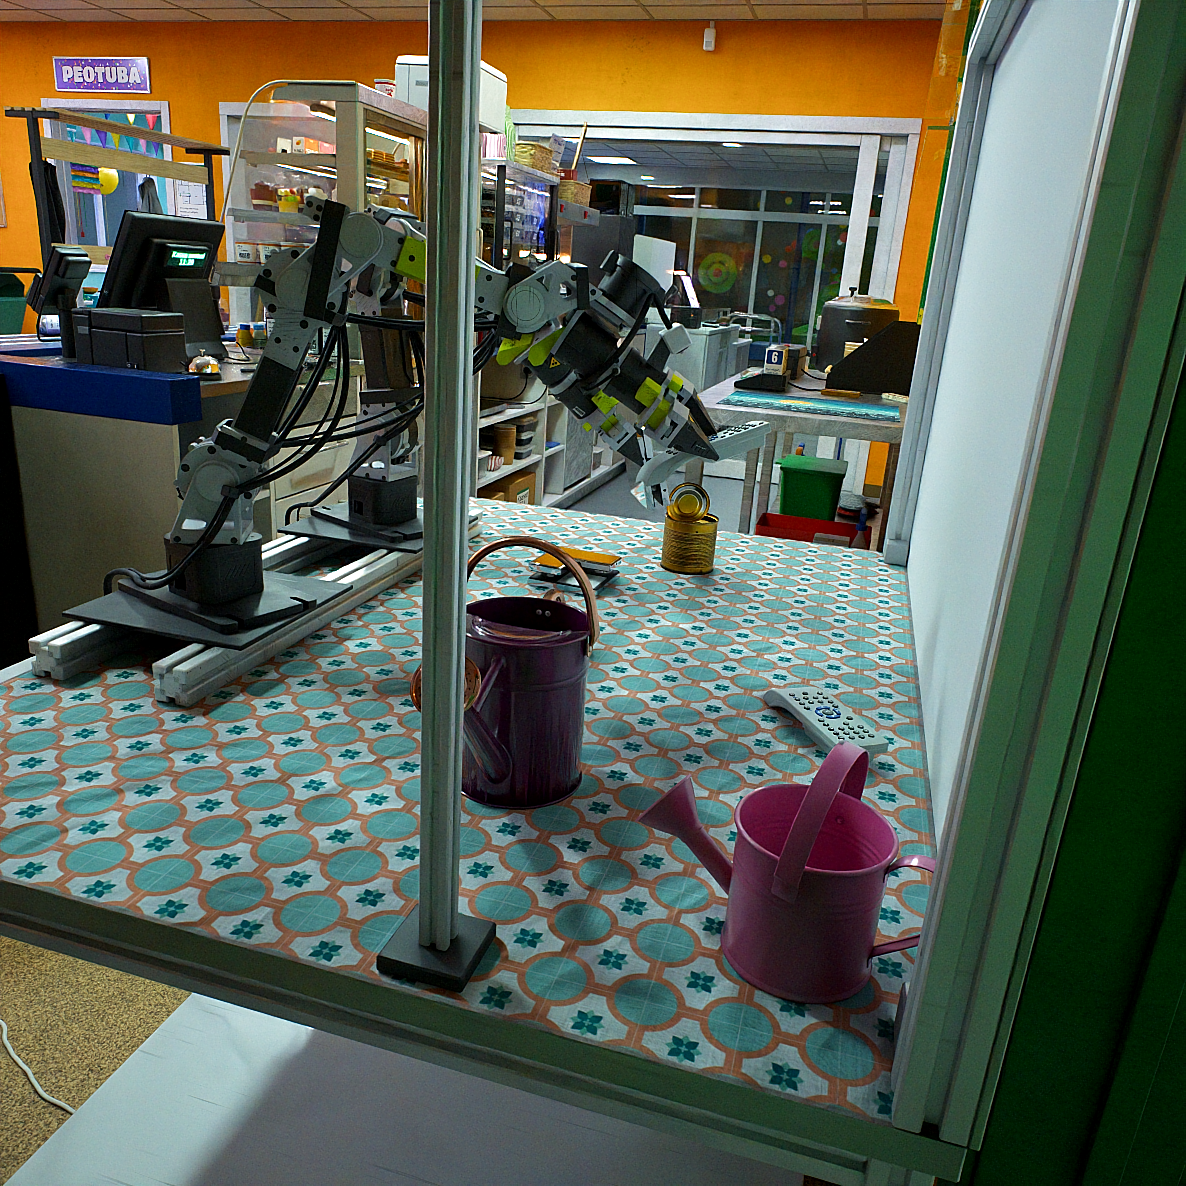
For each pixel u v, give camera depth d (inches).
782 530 131.71
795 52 209.91
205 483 40.44
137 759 33.03
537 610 34.20
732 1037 22.64
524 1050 22.78
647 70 219.69
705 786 33.88
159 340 85.70
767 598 54.95
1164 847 25.30
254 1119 43.44
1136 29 13.83
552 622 34.18
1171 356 14.89
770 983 24.07
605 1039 22.31
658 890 27.91
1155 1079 27.25
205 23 247.21
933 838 31.61
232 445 40.16
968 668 30.20
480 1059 23.93
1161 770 24.75
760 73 213.10
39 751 33.10
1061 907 26.60
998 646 16.93
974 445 37.49
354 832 29.70
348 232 38.17
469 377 20.14
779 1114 21.20
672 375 42.88
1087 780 25.38
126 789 31.17
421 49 233.16
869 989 24.52
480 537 63.31
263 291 38.74
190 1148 41.83
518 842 29.78
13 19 260.51
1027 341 28.63
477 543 61.88
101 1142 41.81
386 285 52.78
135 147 419.96
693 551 57.86
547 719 30.86
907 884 29.03
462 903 26.73
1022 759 17.73
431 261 19.04
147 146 426.46
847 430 86.43
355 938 25.06
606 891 27.70
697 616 51.16
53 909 26.13
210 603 41.72
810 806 22.62
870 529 136.46
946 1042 19.90
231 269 109.76
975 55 53.60
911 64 204.20
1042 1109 28.57
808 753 36.83
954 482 42.59
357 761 33.92
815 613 52.96
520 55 226.85
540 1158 42.51
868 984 24.69
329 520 57.63
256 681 39.69
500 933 25.63
